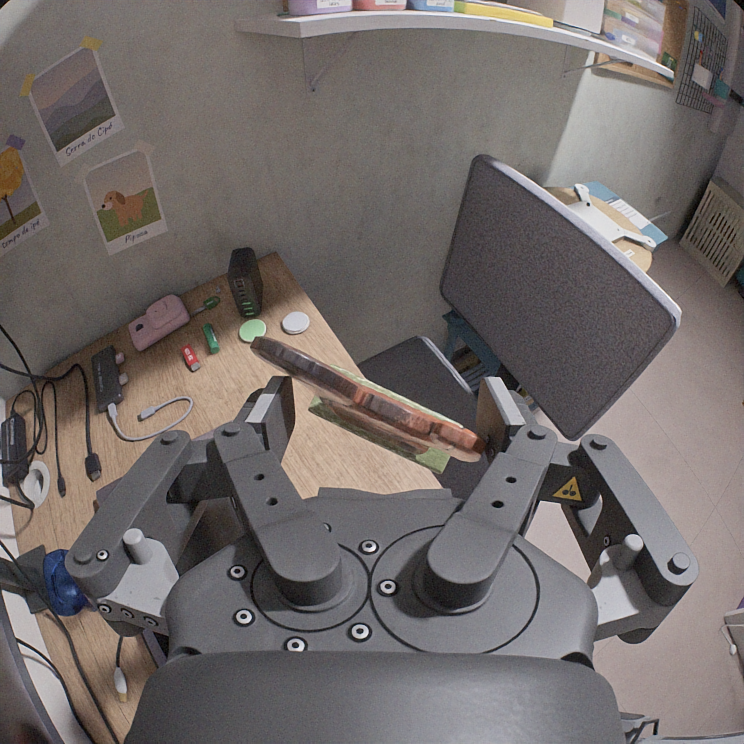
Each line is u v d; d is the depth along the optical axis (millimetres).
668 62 660
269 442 122
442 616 59
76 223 414
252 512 75
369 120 555
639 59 386
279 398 134
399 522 81
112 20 225
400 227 792
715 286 1739
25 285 416
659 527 69
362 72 475
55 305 478
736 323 1585
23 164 294
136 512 78
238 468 88
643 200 1320
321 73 414
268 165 534
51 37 185
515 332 625
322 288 812
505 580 65
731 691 597
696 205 1836
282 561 61
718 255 1687
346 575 67
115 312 566
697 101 907
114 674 294
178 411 498
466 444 126
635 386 1370
